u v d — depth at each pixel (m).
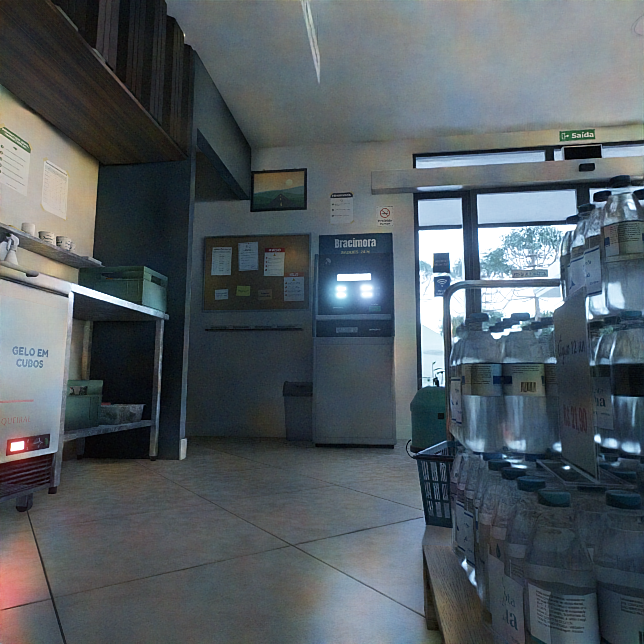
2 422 1.553
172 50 2.962
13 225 2.506
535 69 3.471
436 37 3.154
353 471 2.547
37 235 2.677
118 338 3.076
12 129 2.511
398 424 4.115
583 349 0.533
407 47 3.246
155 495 1.982
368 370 3.533
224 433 4.287
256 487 2.140
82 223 3.075
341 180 4.472
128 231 3.166
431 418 2.838
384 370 3.518
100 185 3.238
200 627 0.906
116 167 3.240
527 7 2.908
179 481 2.271
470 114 4.040
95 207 3.215
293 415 3.960
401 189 4.284
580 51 3.287
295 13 2.955
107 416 2.579
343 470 2.575
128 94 2.462
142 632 0.888
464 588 0.778
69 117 2.676
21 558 1.266
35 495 1.983
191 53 3.247
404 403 4.131
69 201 2.952
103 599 1.023
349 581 1.118
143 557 1.271
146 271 2.779
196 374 4.405
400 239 4.326
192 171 3.193
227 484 2.204
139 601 1.014
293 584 1.100
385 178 4.284
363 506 1.811
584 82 3.619
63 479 2.319
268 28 3.079
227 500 1.897
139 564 1.221
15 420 1.607
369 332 3.585
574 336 0.567
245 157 4.426
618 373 0.743
